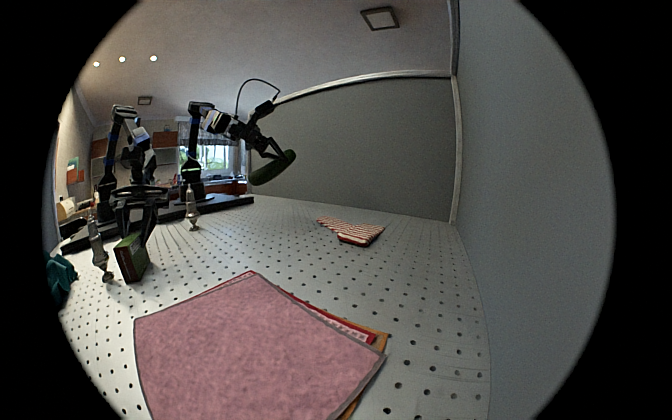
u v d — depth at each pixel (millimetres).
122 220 163
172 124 2627
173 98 1812
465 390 61
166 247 283
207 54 1107
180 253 270
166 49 657
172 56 829
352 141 671
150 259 223
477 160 278
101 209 245
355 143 666
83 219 345
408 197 602
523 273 83
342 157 710
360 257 307
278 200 865
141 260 179
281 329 140
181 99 1973
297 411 65
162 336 90
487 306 136
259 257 293
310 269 266
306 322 151
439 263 274
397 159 594
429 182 549
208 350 98
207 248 307
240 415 52
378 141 615
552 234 51
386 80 529
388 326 154
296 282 231
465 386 65
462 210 412
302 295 205
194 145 572
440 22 642
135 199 196
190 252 280
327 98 680
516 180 116
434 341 124
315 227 467
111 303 86
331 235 412
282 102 818
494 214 180
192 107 423
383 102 563
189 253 276
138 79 799
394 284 226
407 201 607
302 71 1980
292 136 828
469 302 166
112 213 293
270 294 189
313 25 1007
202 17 505
